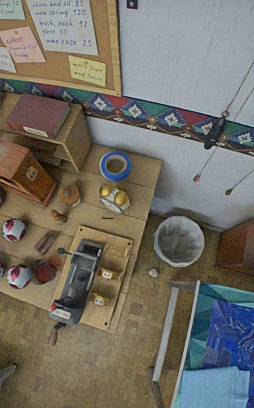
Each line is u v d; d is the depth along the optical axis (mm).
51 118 615
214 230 1509
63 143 626
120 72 517
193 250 1241
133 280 1419
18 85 666
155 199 1292
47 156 805
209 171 839
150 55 459
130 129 737
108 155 800
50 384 1220
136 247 743
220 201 1061
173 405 607
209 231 1514
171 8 350
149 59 469
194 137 681
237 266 1212
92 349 1290
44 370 1247
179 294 1388
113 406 1180
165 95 557
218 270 1431
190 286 887
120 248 723
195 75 474
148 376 1236
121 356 1276
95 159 852
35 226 771
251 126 563
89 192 809
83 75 549
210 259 1454
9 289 703
